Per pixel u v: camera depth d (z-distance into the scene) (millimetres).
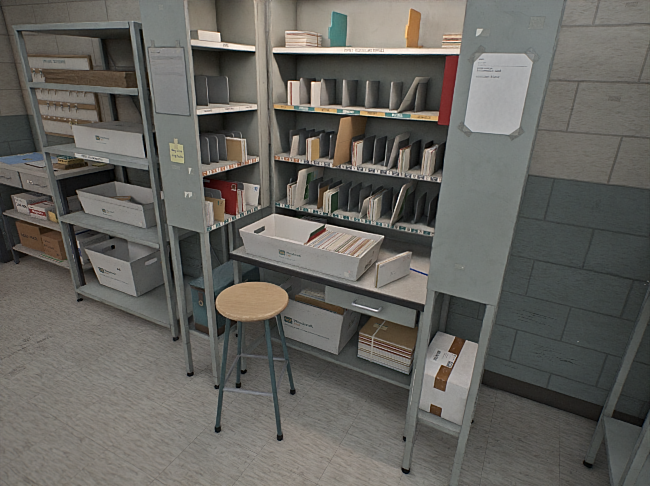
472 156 1238
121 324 2767
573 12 1612
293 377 2335
